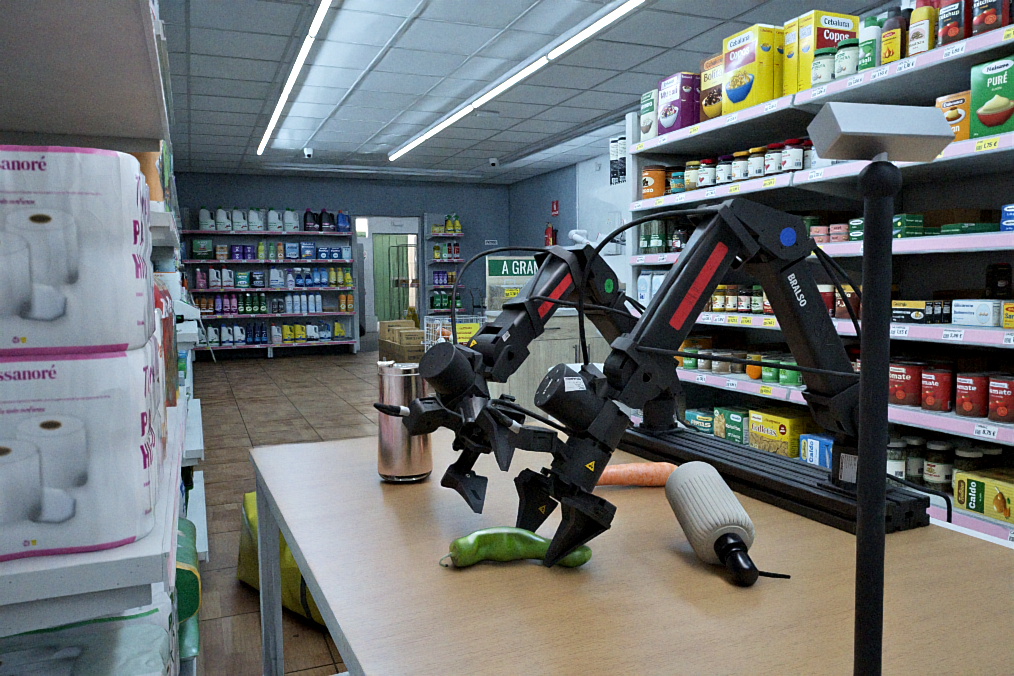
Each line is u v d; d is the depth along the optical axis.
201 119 7.248
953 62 2.040
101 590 0.752
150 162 1.677
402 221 16.796
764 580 0.854
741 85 2.757
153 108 1.341
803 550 0.946
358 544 0.987
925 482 2.229
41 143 1.546
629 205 3.480
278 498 1.202
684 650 0.696
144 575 0.766
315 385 7.980
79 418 0.763
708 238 0.952
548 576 0.873
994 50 1.935
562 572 0.884
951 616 0.759
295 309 10.863
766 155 2.654
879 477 0.525
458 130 7.936
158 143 1.625
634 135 3.445
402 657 0.690
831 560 0.912
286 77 5.640
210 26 4.626
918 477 2.265
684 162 3.523
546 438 0.896
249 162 9.849
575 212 10.321
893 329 2.166
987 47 1.876
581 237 8.426
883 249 0.513
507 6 4.348
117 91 1.220
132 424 0.796
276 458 1.474
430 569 0.899
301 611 2.406
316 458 1.470
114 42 0.972
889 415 2.188
